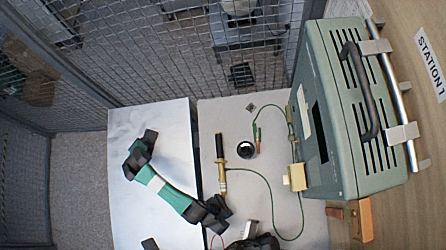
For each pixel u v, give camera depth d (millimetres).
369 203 452
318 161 389
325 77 329
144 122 1187
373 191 255
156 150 1120
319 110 359
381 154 273
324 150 347
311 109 411
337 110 307
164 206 1002
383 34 370
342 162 279
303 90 458
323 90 328
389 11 335
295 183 487
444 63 221
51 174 1878
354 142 286
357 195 257
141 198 1025
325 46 349
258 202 938
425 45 256
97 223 1657
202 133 1094
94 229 1633
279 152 1017
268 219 901
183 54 2245
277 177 973
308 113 437
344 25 361
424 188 261
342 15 538
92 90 1221
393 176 257
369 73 322
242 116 1105
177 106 1203
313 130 410
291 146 1021
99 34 2516
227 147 1054
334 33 357
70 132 2048
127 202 1021
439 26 220
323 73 332
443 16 208
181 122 1166
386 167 264
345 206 623
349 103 309
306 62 405
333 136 301
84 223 1659
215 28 1951
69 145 1991
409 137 268
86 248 1553
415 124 273
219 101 1149
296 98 543
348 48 298
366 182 261
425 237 231
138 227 964
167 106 1209
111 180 1074
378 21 355
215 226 700
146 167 690
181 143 1122
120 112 1226
